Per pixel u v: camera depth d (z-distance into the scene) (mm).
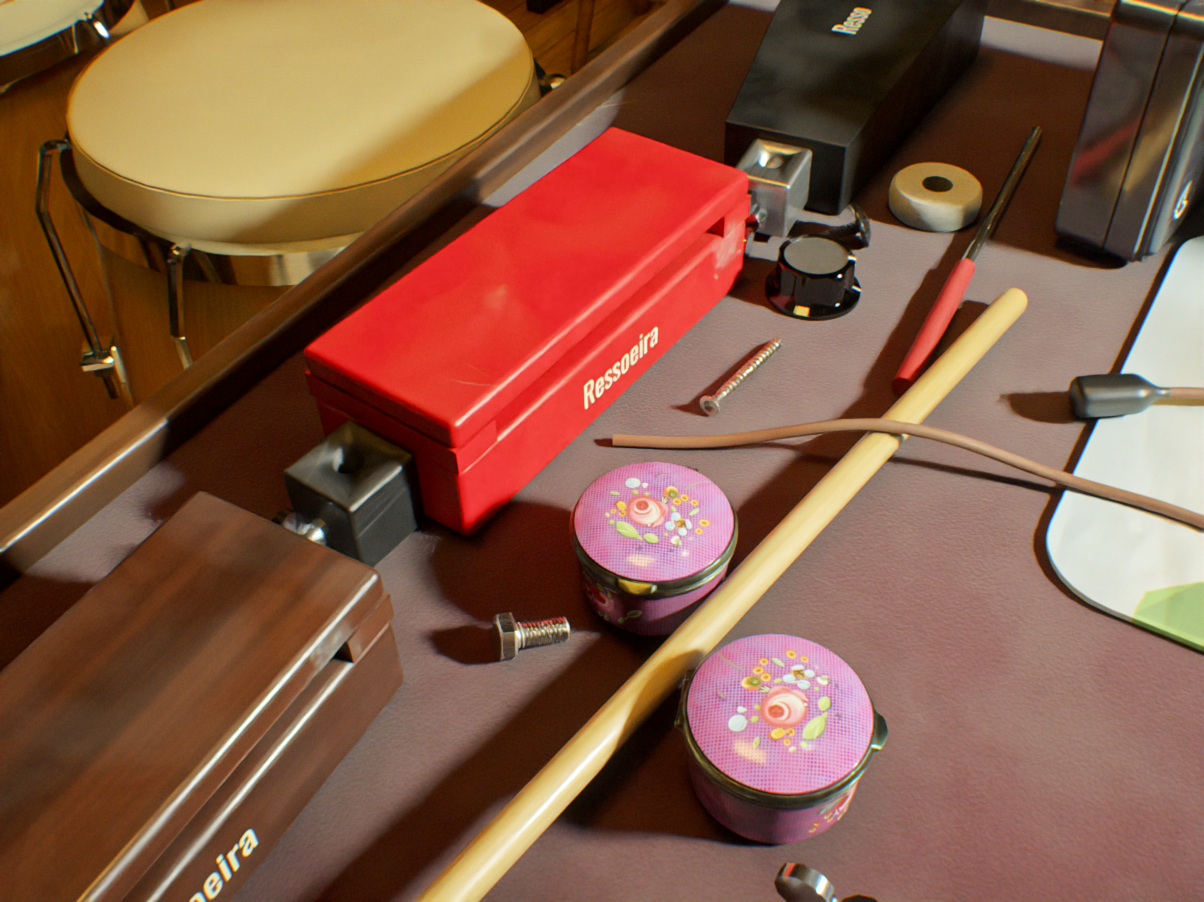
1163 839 305
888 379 436
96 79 735
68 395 995
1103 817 310
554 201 436
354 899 300
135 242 666
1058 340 450
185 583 310
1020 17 641
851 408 426
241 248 650
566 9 2548
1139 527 378
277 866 307
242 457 417
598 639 356
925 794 316
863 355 447
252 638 297
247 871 300
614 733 310
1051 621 355
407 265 497
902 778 319
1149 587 360
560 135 568
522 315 388
